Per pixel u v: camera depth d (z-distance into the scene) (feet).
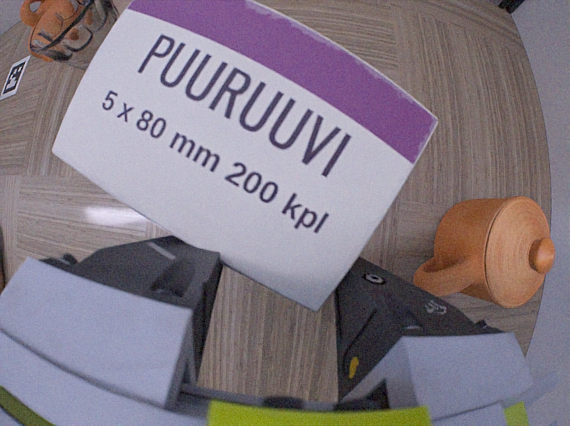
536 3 0.519
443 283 0.532
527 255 0.438
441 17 0.782
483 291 0.525
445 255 0.671
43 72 0.863
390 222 0.784
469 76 0.775
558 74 0.577
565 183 0.653
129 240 0.819
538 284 0.477
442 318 0.215
